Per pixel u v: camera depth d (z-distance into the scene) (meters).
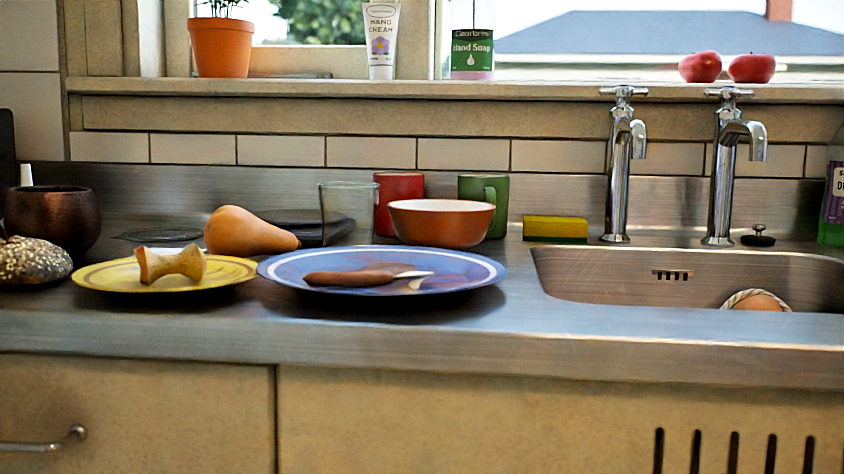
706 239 1.052
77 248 0.866
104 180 1.222
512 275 0.811
